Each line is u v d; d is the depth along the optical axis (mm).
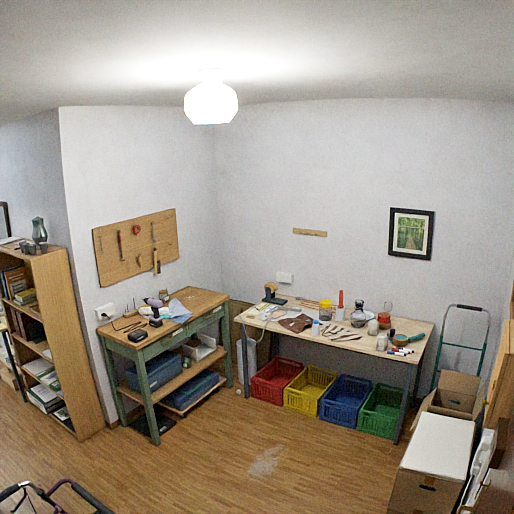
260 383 3376
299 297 3368
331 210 3044
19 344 2933
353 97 2642
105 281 2649
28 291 2732
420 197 2640
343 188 2943
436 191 2566
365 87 2092
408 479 1603
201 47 1121
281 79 1848
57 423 2849
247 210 3471
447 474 1509
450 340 2760
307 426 2883
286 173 3171
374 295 3026
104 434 2774
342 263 3109
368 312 3014
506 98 1987
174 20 823
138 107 2695
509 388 1026
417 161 2584
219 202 3615
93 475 2337
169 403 2995
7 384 3306
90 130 2393
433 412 1969
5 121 2427
